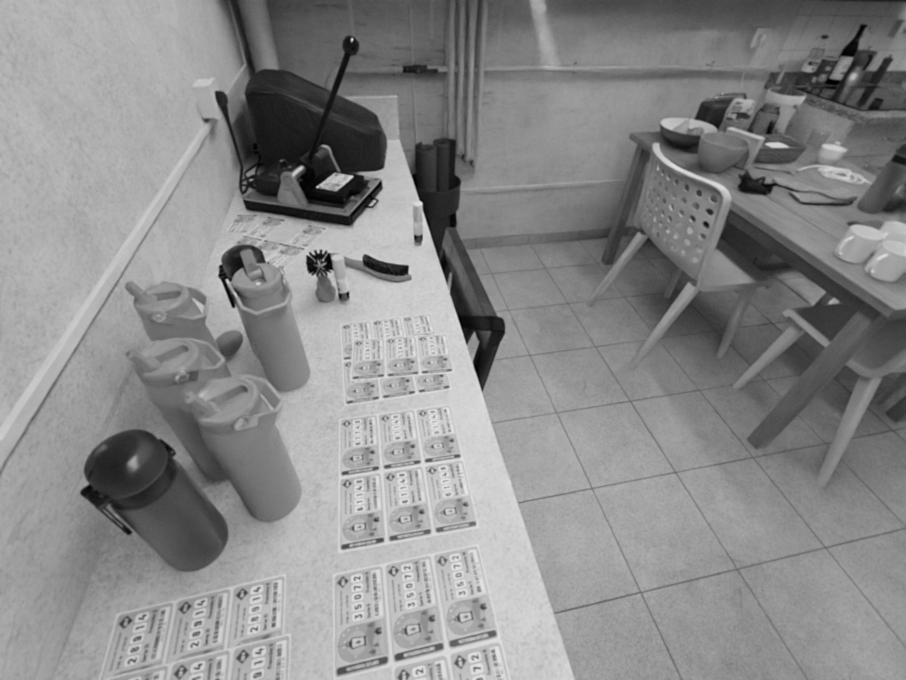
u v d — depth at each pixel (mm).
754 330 2182
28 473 473
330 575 556
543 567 1323
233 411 465
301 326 905
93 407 590
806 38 2222
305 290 997
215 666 482
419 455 688
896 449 1681
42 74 567
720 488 1536
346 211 1199
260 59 1683
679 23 2056
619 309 2273
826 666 1162
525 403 1791
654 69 2120
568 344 2062
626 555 1357
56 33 604
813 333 1509
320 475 658
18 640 438
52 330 532
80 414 564
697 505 1486
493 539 596
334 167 1362
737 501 1502
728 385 1901
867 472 1602
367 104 1644
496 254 2633
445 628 517
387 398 770
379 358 842
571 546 1372
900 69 2448
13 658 430
